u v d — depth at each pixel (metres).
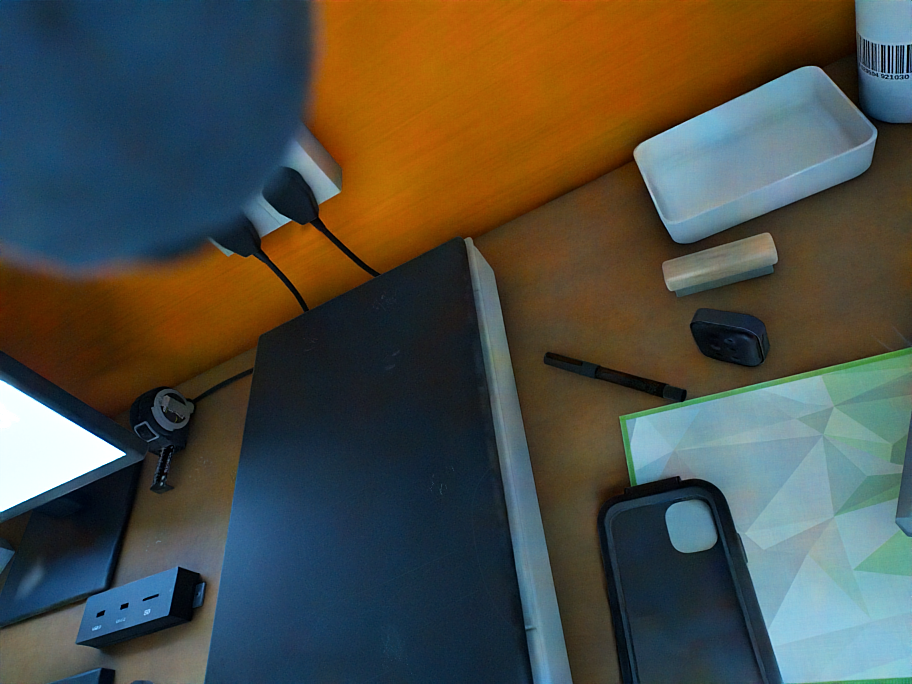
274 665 0.443
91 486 0.857
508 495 0.445
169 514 0.750
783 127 0.584
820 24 0.587
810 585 0.376
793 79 0.572
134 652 0.650
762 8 0.571
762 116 0.598
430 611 0.403
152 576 0.657
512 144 0.662
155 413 0.776
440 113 0.627
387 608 0.421
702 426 0.466
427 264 0.611
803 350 0.460
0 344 0.836
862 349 0.439
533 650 0.376
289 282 0.713
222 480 0.733
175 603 0.624
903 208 0.481
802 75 0.568
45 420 0.610
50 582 0.781
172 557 0.703
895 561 0.361
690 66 0.610
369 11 0.545
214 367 0.885
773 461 0.426
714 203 0.577
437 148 0.658
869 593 0.359
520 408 0.566
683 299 0.540
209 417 0.821
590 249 0.631
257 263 0.763
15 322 0.806
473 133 0.648
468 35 0.568
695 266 0.516
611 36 0.580
